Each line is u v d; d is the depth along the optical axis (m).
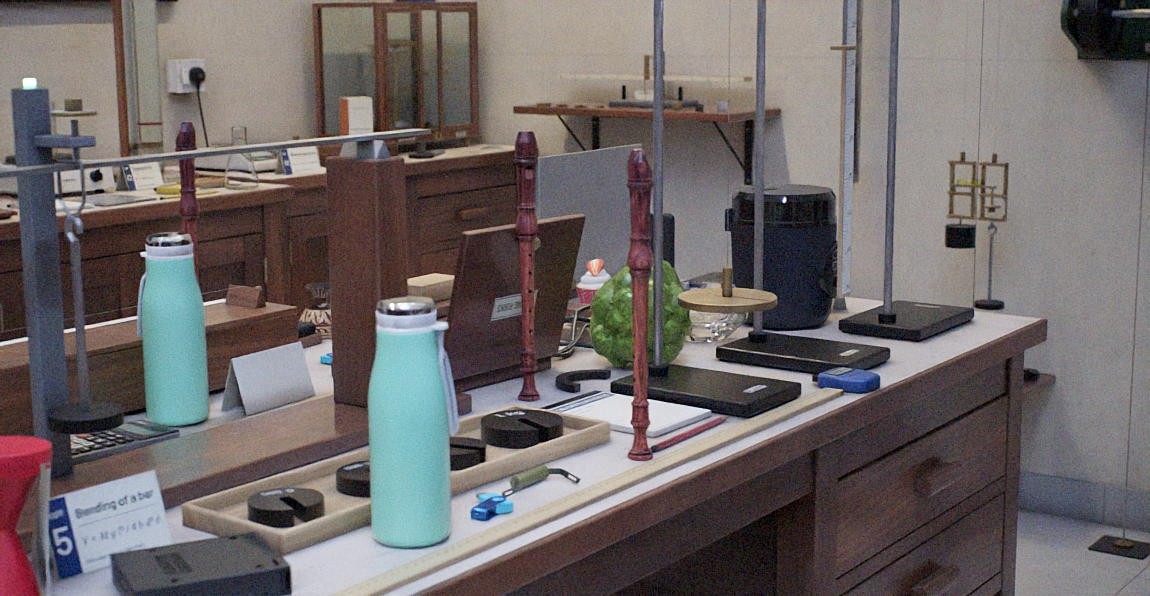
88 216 3.400
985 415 2.369
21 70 3.985
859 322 2.350
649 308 2.101
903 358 2.196
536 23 4.840
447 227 4.610
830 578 2.000
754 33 4.399
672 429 1.831
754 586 2.071
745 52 4.425
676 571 2.142
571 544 1.497
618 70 4.686
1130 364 3.909
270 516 1.483
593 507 1.556
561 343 2.264
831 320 2.465
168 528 1.456
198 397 1.875
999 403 2.409
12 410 1.791
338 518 1.474
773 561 2.048
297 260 4.148
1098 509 3.998
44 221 1.554
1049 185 3.966
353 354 1.859
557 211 2.625
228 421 1.895
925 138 4.144
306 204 4.159
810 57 4.308
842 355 2.126
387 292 1.831
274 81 4.661
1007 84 3.993
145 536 1.437
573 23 4.758
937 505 2.256
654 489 1.614
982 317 2.477
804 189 2.408
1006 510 2.470
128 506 1.430
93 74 4.157
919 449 2.187
